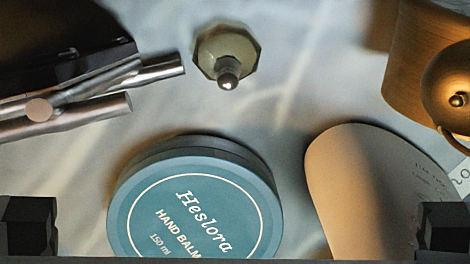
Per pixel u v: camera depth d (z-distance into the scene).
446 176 0.619
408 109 0.517
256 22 0.602
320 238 0.655
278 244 0.606
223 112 0.623
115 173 0.637
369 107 0.623
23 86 0.404
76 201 0.644
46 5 0.597
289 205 0.647
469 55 0.467
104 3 0.597
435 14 0.497
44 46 0.606
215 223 0.600
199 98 0.620
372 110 0.624
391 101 0.529
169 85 0.616
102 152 0.632
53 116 0.394
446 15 0.493
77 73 0.438
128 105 0.404
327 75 0.615
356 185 0.544
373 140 0.590
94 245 0.655
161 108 0.622
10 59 0.609
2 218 0.249
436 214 0.256
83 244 0.655
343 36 0.606
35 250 0.251
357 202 0.530
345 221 0.523
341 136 0.595
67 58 0.436
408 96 0.516
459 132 0.478
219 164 0.587
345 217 0.526
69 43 0.606
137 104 0.620
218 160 0.586
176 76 0.589
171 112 0.623
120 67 0.532
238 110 0.623
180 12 0.600
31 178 0.638
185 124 0.626
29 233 0.249
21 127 0.407
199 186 0.591
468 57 0.467
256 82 0.616
